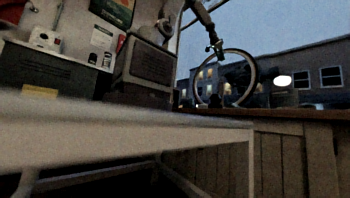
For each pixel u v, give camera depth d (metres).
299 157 0.365
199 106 0.852
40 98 0.078
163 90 0.347
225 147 0.530
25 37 1.004
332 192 0.308
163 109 0.328
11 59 0.665
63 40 1.102
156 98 0.315
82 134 0.092
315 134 0.346
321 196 0.319
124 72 0.278
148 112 0.128
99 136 0.099
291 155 0.378
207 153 0.586
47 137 0.080
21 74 0.688
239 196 0.315
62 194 0.616
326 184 0.317
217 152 0.555
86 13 1.325
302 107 0.424
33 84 0.719
